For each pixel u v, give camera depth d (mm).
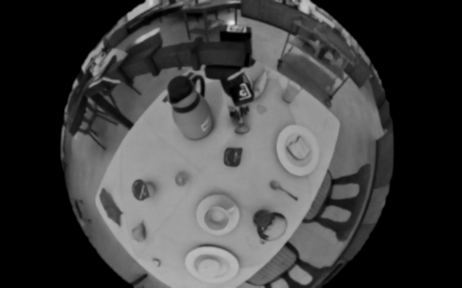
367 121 1420
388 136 736
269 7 1546
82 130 770
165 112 537
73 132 150
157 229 404
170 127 517
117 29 1663
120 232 379
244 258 376
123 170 465
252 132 510
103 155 1249
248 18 2246
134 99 1470
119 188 443
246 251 386
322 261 849
